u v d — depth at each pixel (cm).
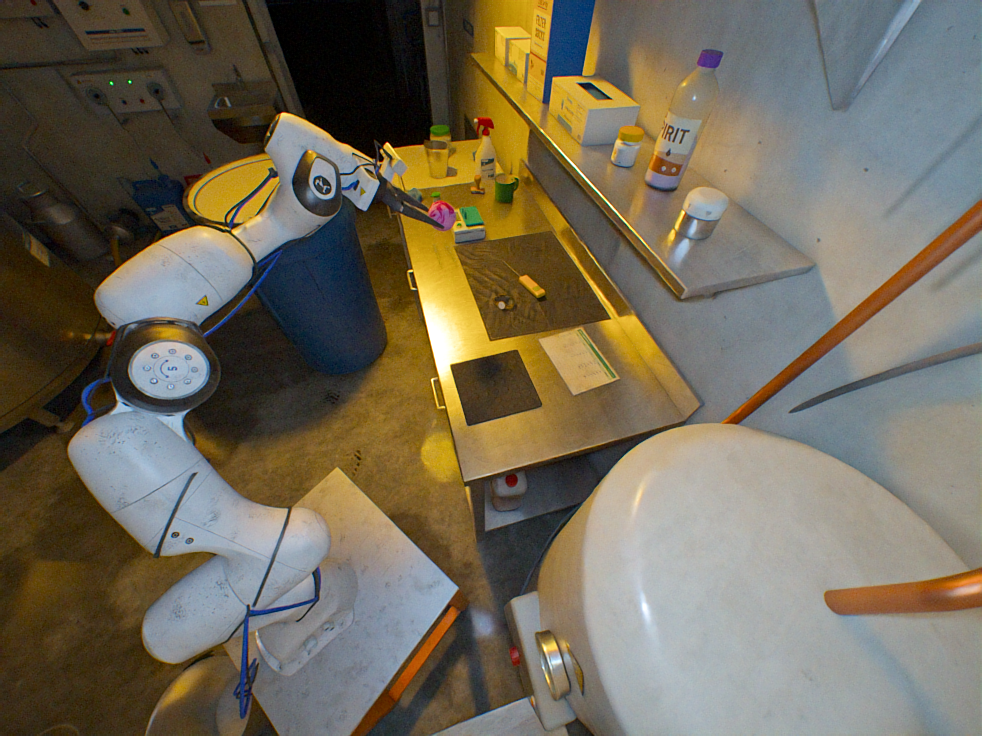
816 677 32.3
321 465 173.0
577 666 46.1
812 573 37.0
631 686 34.7
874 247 46.8
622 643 36.3
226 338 220.8
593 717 46.8
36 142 230.7
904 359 46.3
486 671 128.0
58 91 215.9
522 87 101.2
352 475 170.3
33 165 239.0
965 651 33.9
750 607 35.6
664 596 36.8
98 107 219.6
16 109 216.6
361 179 67.2
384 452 177.6
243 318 231.3
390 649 74.4
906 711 31.0
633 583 38.0
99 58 208.1
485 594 142.2
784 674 32.5
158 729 101.0
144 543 44.1
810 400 58.8
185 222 264.5
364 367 209.0
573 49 86.3
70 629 132.7
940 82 38.1
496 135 186.5
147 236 277.5
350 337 184.0
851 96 45.4
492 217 143.9
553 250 131.0
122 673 125.5
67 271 177.4
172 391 41.5
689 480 44.2
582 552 44.4
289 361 210.8
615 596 38.5
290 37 683.9
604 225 107.6
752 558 38.2
